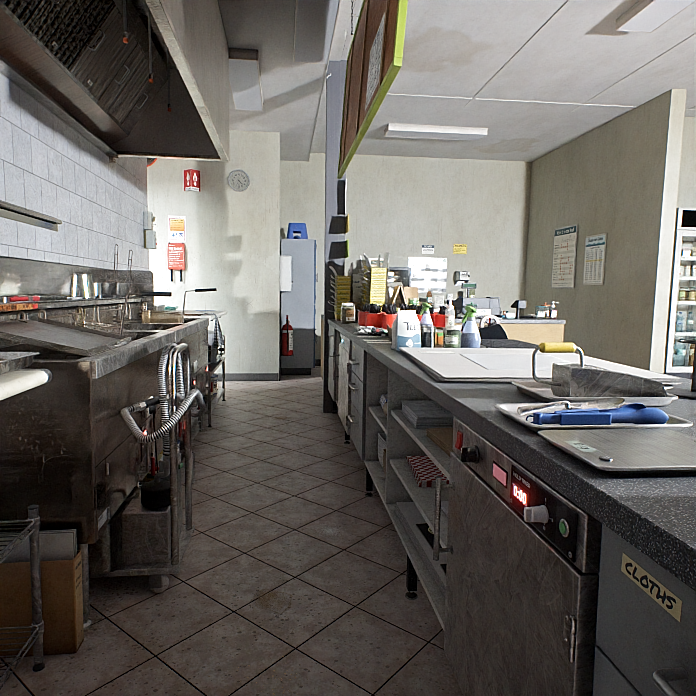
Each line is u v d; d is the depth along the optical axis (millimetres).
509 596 969
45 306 2452
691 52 4556
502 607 1000
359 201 8079
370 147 7606
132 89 3828
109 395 1886
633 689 659
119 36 3273
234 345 6706
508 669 975
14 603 1661
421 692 1552
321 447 3945
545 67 4868
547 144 7346
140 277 4237
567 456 848
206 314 4629
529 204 8375
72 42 2922
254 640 1768
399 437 2287
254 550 2373
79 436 1714
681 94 5362
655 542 600
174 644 1745
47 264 3104
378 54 2525
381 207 8124
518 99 5667
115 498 1961
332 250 4918
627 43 4399
